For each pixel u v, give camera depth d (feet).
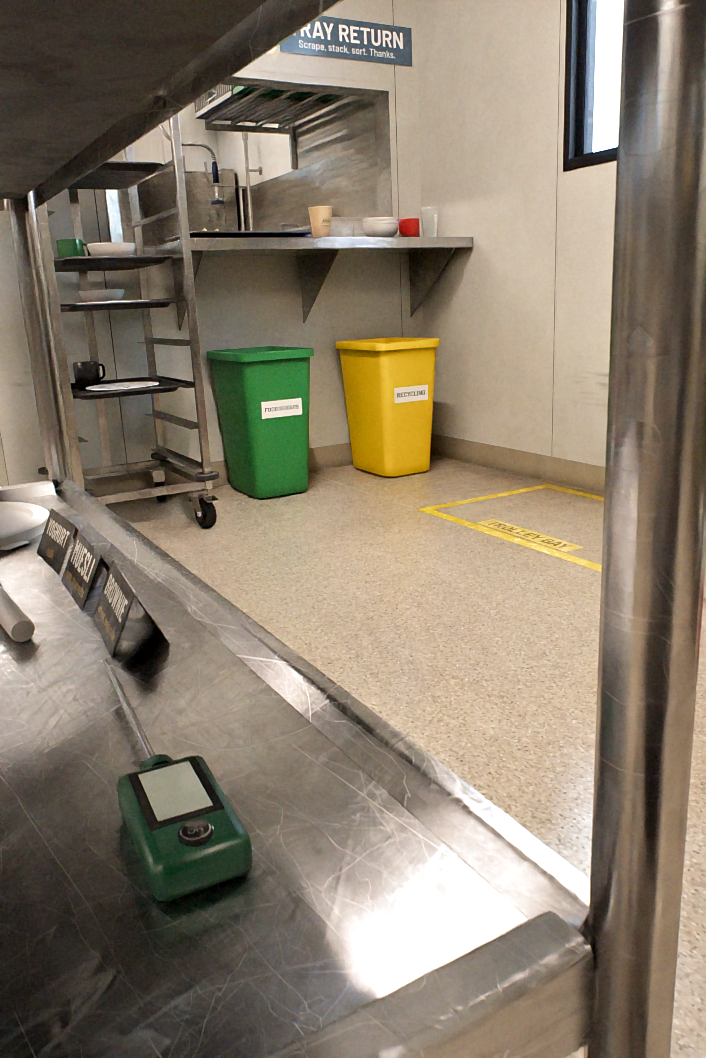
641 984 0.748
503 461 11.010
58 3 1.048
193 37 1.204
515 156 9.857
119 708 1.352
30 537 2.401
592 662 5.258
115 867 0.966
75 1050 0.728
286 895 0.907
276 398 9.752
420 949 0.823
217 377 10.293
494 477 10.705
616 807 0.712
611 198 8.732
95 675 1.479
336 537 8.312
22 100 1.511
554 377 9.914
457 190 10.891
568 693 4.868
